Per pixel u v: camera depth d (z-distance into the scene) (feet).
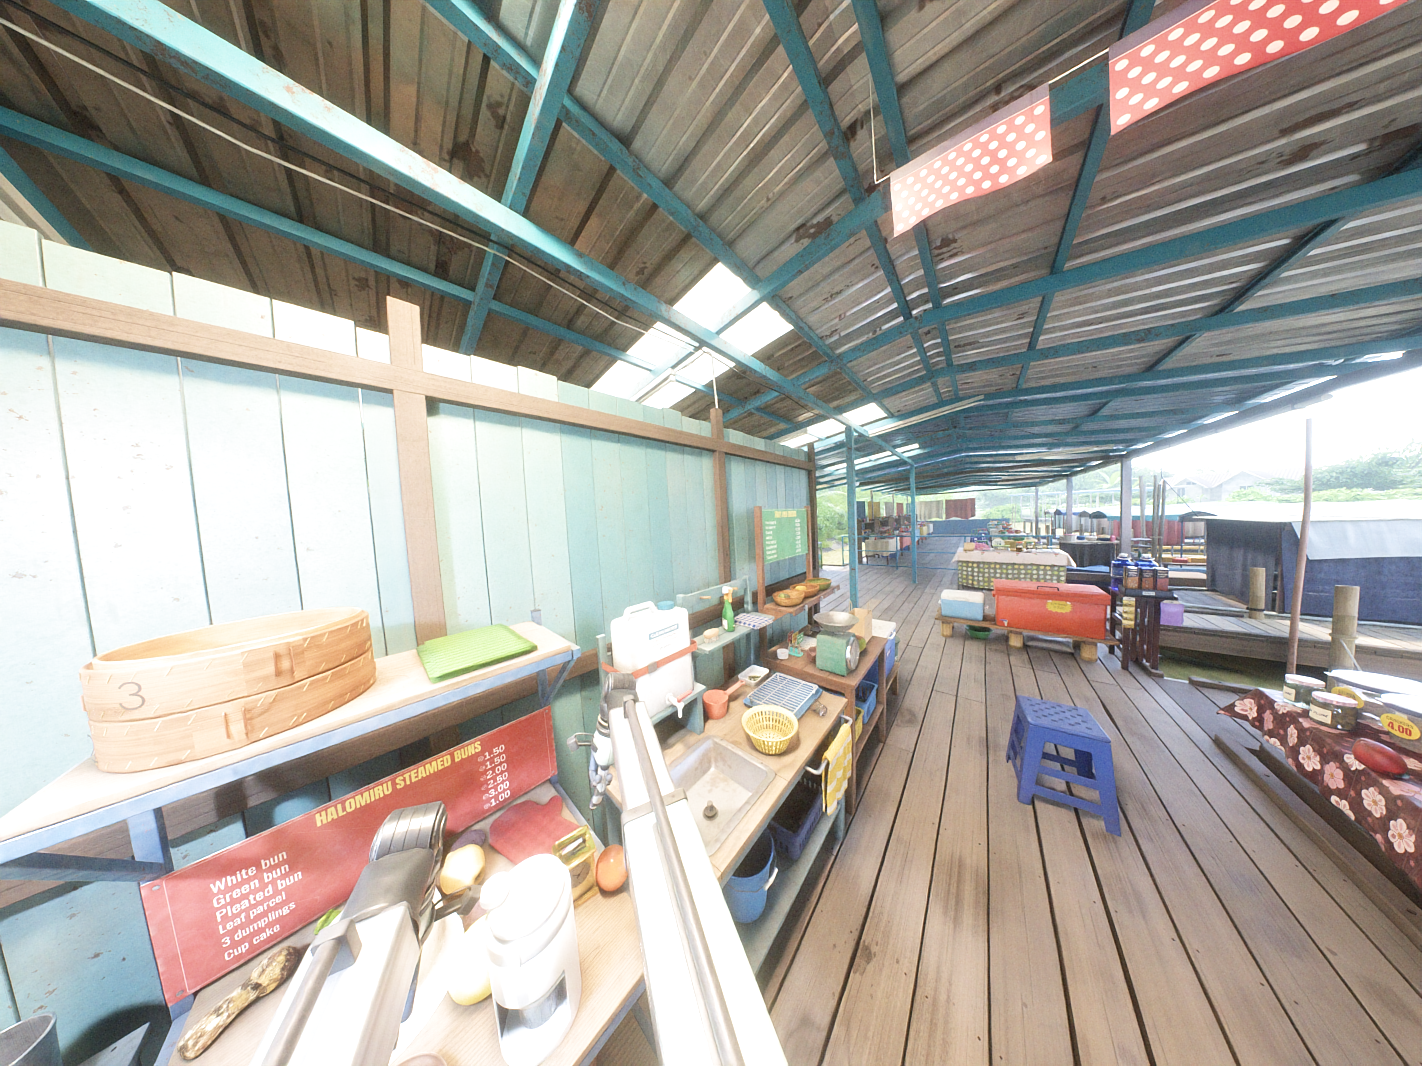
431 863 1.089
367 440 2.640
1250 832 4.503
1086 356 7.883
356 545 2.592
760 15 2.392
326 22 2.115
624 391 8.165
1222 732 6.498
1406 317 5.475
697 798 3.691
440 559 3.024
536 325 5.204
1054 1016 3.001
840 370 8.275
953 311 5.882
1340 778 4.135
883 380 9.630
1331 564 11.220
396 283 4.210
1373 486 71.574
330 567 2.479
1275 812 4.748
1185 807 4.990
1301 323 5.906
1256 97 2.706
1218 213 3.847
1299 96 2.682
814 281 5.310
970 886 4.200
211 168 2.797
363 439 2.667
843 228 4.037
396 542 2.784
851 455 11.450
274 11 2.036
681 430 5.289
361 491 2.615
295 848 1.941
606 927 1.964
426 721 2.814
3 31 1.882
